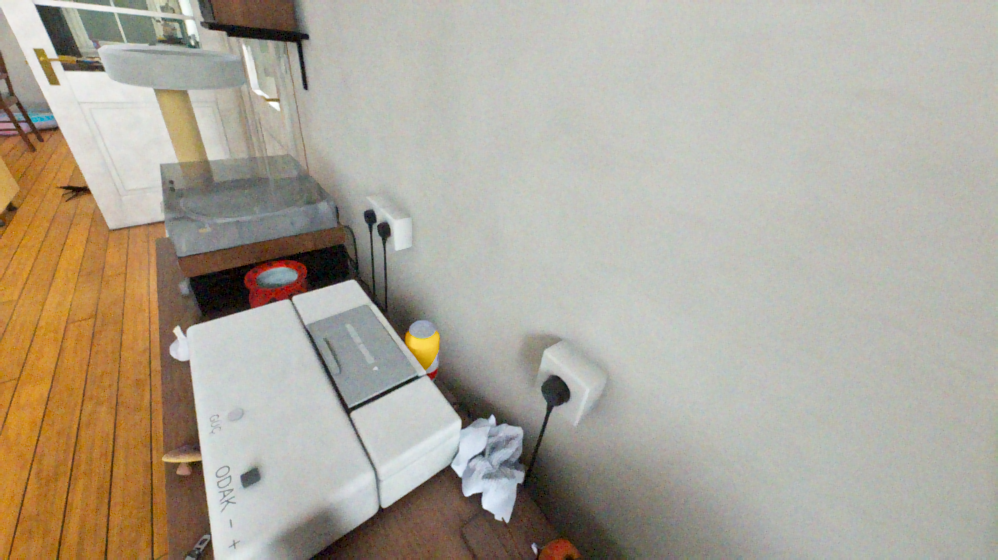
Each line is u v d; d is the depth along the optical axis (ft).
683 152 1.118
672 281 1.250
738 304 1.103
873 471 0.947
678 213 1.176
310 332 2.162
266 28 3.372
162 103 3.878
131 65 3.251
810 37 0.838
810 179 0.900
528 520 1.762
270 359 1.975
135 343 5.327
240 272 2.699
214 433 1.596
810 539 1.109
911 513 0.909
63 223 7.919
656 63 1.114
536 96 1.517
